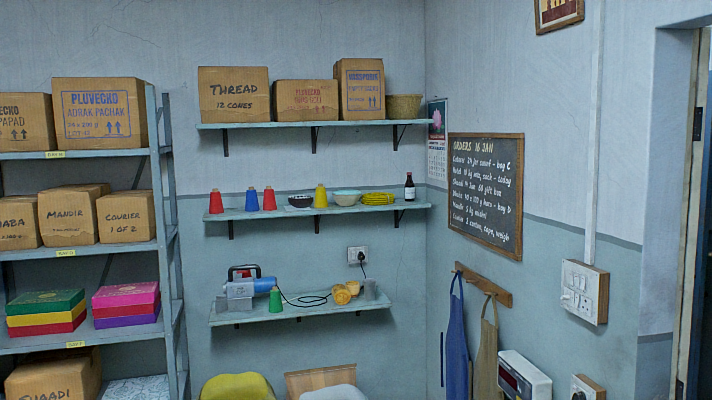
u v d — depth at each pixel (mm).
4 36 2289
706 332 2639
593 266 1480
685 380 1408
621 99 1341
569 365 1627
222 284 2658
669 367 1367
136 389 2475
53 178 2410
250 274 2581
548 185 1686
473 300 2310
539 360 1798
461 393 2354
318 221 2633
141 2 2398
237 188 2612
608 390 1452
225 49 2510
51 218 2082
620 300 1384
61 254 2052
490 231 2074
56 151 2002
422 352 2976
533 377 1675
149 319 2273
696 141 1314
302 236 2722
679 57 1247
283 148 2639
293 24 2569
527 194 1815
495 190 2014
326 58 2628
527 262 1841
